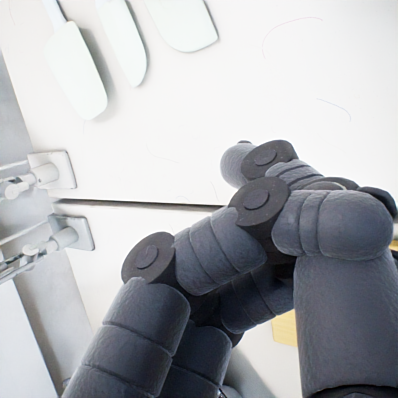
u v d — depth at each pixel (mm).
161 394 110
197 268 107
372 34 224
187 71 299
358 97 241
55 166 426
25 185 386
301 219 94
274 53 258
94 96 345
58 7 337
